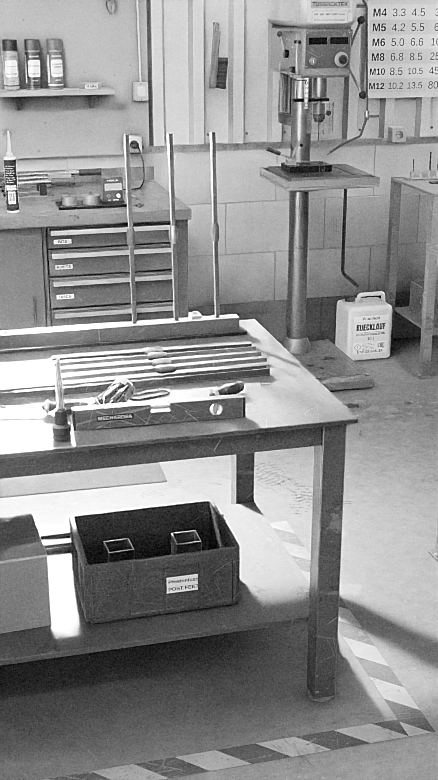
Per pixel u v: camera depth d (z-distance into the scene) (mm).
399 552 3600
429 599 3324
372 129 5415
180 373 2824
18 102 4830
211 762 2623
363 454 4355
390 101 5358
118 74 4966
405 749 2669
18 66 4846
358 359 5444
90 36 4882
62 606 2875
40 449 2407
